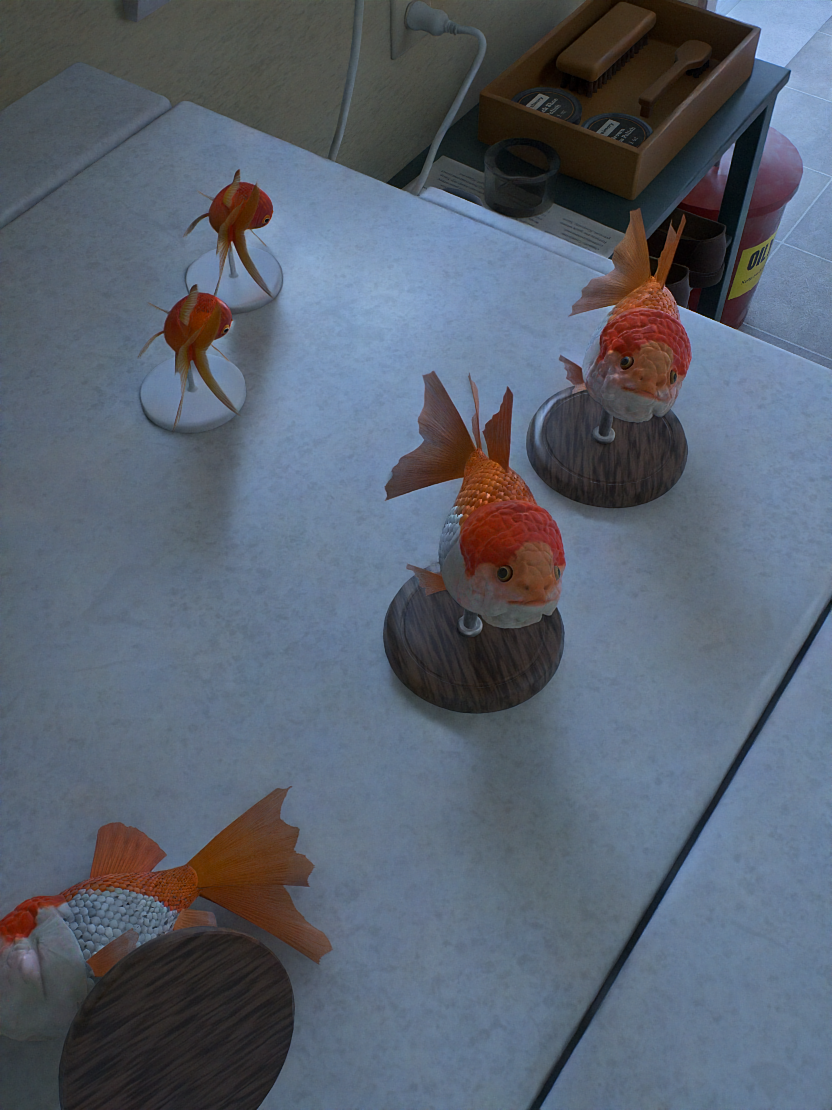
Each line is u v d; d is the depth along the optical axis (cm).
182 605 56.3
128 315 68.2
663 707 53.1
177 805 50.2
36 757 51.5
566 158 135.1
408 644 53.9
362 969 46.1
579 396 63.2
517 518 46.7
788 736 52.2
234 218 62.4
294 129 121.4
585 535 58.8
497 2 143.6
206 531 58.9
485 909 47.6
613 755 51.6
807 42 256.4
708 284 159.5
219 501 60.1
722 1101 43.3
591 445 61.1
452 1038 44.6
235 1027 40.2
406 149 141.3
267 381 65.1
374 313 68.4
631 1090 43.5
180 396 63.7
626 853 49.0
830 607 59.1
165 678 53.9
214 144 78.0
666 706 53.1
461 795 50.5
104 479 60.9
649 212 132.8
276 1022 41.2
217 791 50.6
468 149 139.8
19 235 72.5
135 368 65.7
